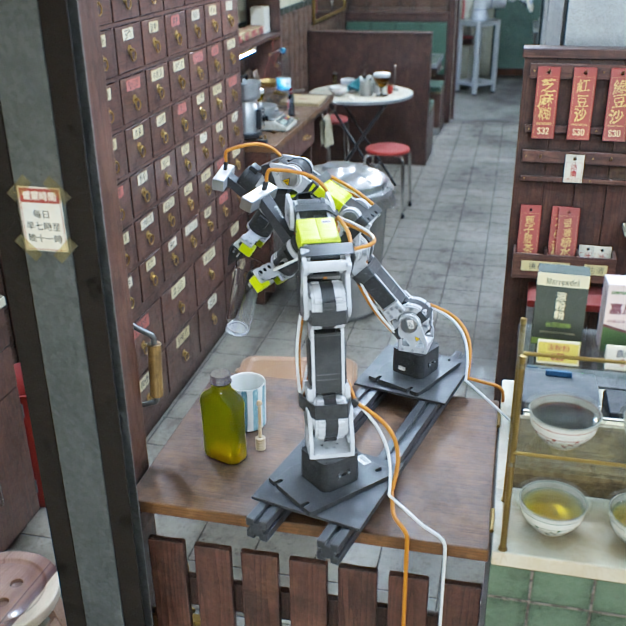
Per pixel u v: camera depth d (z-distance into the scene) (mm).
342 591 1556
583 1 2544
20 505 2721
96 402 1395
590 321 2865
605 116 2558
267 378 1951
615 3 2527
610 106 2544
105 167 1369
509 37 10850
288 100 4760
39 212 1266
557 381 1648
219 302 4019
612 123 2561
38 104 1196
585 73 2531
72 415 1418
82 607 1609
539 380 1652
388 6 8284
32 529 2872
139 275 3112
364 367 3886
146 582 1585
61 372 1386
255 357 3009
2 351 2547
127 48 2847
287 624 2467
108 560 1541
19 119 1213
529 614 1448
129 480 1490
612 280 1261
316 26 7145
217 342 4140
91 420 1413
